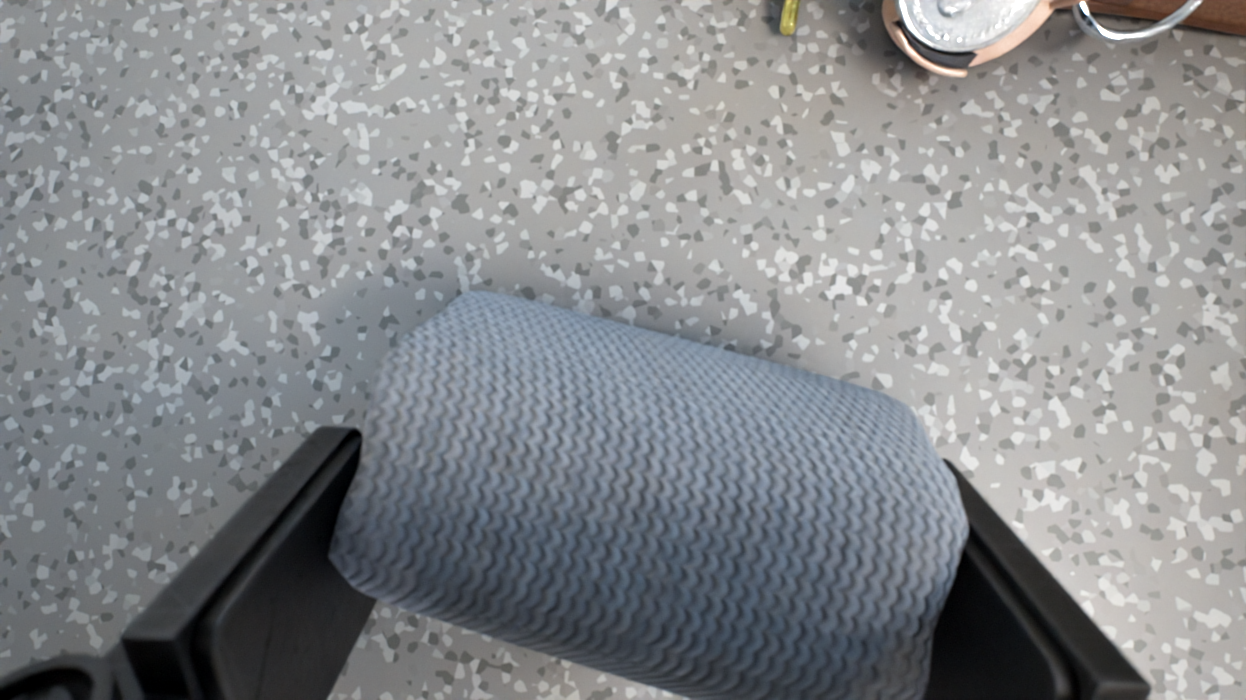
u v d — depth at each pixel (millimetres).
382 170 129
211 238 129
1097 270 118
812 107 125
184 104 133
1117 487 113
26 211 133
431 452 72
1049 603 62
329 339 125
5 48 137
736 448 71
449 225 127
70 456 126
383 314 125
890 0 119
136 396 127
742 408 76
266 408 125
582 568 70
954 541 69
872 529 68
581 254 124
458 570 72
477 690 116
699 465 70
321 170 130
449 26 132
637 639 70
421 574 73
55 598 123
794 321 120
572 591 70
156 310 128
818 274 121
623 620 70
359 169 129
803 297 121
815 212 123
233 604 58
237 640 59
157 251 130
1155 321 116
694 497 70
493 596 72
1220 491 112
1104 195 120
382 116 130
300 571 71
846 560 68
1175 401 115
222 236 129
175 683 55
